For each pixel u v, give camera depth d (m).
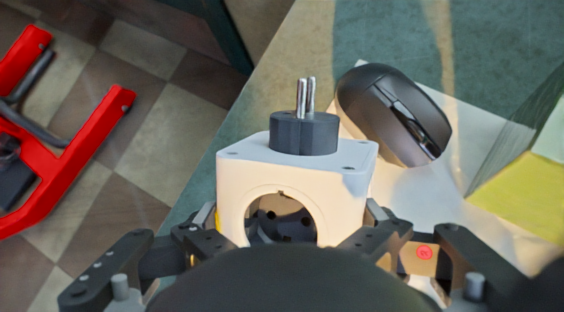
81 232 1.035
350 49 0.347
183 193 0.360
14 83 1.197
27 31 1.153
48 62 1.192
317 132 0.179
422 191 0.302
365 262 0.072
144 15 1.004
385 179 0.312
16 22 1.304
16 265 1.069
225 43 0.877
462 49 0.319
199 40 0.954
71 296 0.109
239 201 0.182
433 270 0.144
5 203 1.084
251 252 0.072
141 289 0.150
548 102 0.195
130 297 0.122
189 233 0.153
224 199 0.185
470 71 0.313
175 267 0.158
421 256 0.144
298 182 0.167
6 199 1.086
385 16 0.345
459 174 0.297
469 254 0.120
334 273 0.063
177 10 0.856
